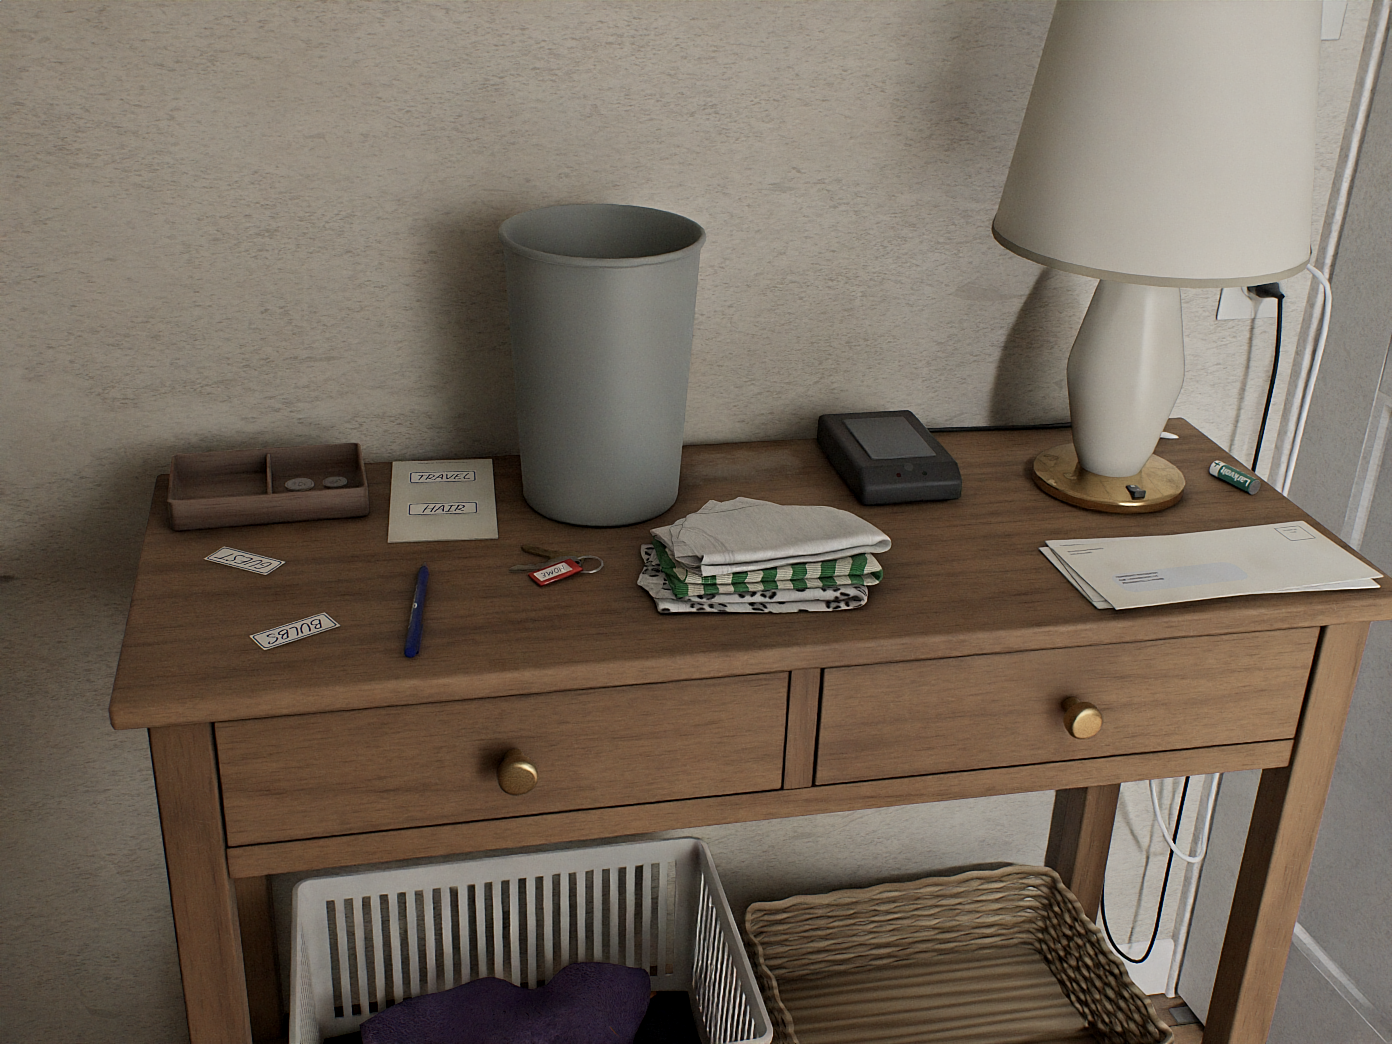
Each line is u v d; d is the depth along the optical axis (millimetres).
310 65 1308
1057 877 1758
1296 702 1326
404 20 1308
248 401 1421
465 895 1620
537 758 1188
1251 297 1590
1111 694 1280
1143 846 1897
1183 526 1374
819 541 1243
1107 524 1373
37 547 1439
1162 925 1963
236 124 1315
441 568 1260
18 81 1267
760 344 1503
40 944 1626
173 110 1301
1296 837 1389
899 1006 1717
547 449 1309
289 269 1377
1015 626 1205
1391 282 1497
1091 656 1258
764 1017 1424
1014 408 1594
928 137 1448
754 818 1260
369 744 1152
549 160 1383
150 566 1247
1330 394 1594
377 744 1153
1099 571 1279
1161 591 1251
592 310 1234
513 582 1242
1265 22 1179
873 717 1239
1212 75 1185
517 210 1397
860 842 1801
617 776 1211
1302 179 1249
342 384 1433
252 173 1335
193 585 1221
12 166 1294
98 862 1598
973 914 1777
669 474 1344
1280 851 1393
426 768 1171
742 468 1455
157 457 1426
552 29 1336
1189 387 1627
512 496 1385
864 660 1184
